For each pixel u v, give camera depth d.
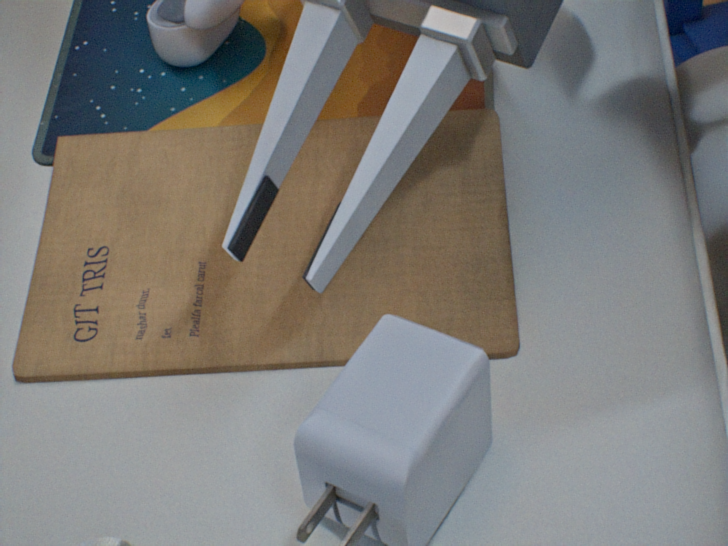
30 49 0.790
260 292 0.646
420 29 0.567
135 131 0.731
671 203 0.681
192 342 0.629
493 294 0.634
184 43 0.739
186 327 0.636
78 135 0.733
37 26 0.804
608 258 0.650
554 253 0.653
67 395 0.621
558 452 0.579
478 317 0.625
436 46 0.565
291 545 0.560
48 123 0.742
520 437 0.586
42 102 0.758
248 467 0.587
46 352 0.633
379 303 0.635
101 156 0.714
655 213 0.670
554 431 0.586
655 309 0.629
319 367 0.618
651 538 0.551
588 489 0.566
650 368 0.607
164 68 0.764
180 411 0.610
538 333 0.622
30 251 0.683
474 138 0.699
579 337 0.619
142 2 0.806
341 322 0.630
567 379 0.604
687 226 0.675
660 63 0.757
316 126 0.714
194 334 0.633
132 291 0.653
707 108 0.922
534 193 0.681
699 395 0.603
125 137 0.722
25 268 0.676
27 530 0.576
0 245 0.688
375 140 0.561
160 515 0.575
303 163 0.699
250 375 0.619
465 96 0.727
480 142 0.697
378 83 0.740
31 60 0.783
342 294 0.641
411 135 0.565
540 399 0.598
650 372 0.606
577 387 0.601
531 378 0.606
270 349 0.623
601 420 0.589
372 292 0.640
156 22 0.736
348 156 0.699
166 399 0.615
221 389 0.616
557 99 0.725
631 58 0.747
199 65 0.763
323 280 0.559
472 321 0.624
